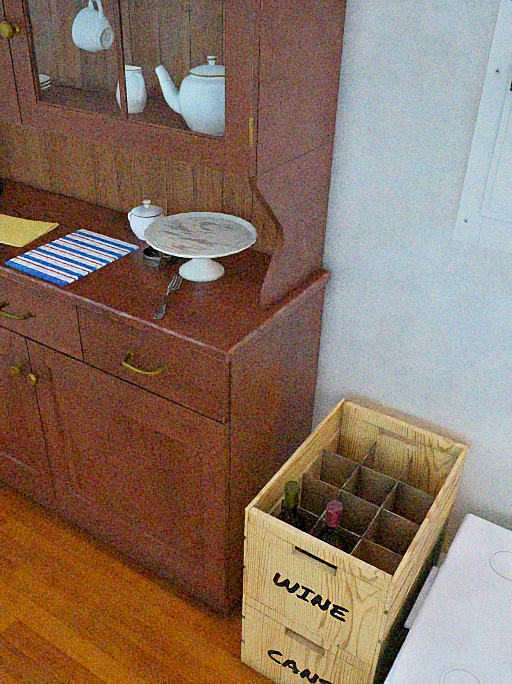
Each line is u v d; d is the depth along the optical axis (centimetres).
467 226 126.0
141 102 148.2
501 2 106.5
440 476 159.9
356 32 130.9
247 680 159.6
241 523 162.7
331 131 140.6
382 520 146.9
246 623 154.3
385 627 127.9
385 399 167.6
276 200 129.2
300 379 166.6
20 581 182.1
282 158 126.1
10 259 159.1
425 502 151.1
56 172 194.9
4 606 175.3
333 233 154.3
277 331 145.8
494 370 147.2
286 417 166.5
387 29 127.4
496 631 132.8
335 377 173.5
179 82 157.0
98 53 166.5
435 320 149.7
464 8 118.5
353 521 152.2
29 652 164.4
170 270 156.1
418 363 157.4
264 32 108.1
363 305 158.6
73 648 165.6
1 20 134.9
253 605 149.3
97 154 182.4
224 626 171.8
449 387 155.6
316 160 138.8
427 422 163.6
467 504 168.2
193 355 134.0
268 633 151.0
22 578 182.9
